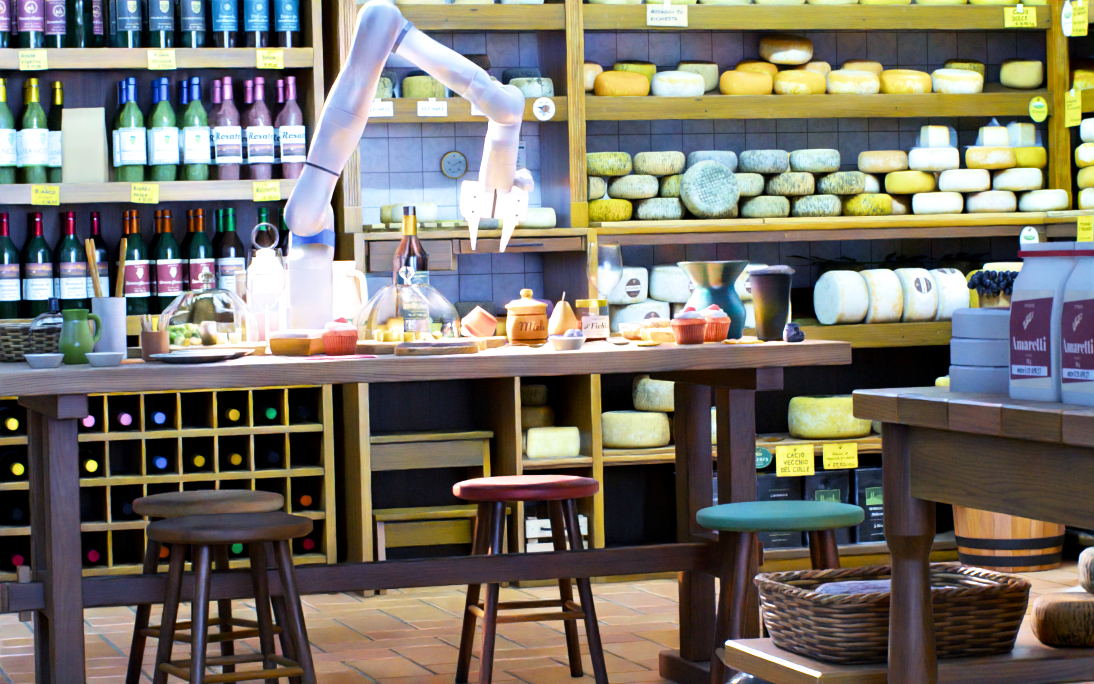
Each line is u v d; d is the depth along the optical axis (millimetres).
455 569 5761
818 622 3479
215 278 7998
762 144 8610
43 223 7983
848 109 8348
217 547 6036
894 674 3294
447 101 7991
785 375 8653
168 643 5408
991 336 3185
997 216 8365
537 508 8408
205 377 5218
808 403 8284
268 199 7835
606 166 8103
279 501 5884
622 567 5865
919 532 3275
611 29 8129
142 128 7780
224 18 7843
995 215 8363
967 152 8427
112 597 5559
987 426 2983
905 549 3282
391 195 8276
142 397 7767
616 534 8509
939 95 8432
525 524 7999
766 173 8351
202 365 5218
